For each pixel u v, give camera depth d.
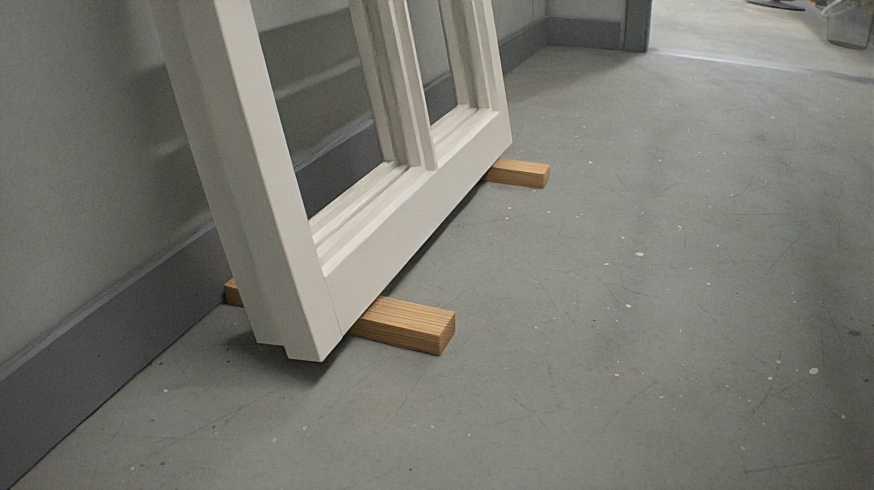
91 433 0.578
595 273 0.847
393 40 0.810
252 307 0.647
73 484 0.516
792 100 1.689
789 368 0.652
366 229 0.733
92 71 0.553
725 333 0.716
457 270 0.861
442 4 1.092
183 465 0.549
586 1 2.233
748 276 0.830
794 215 1.001
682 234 0.944
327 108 0.985
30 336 0.530
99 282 0.608
